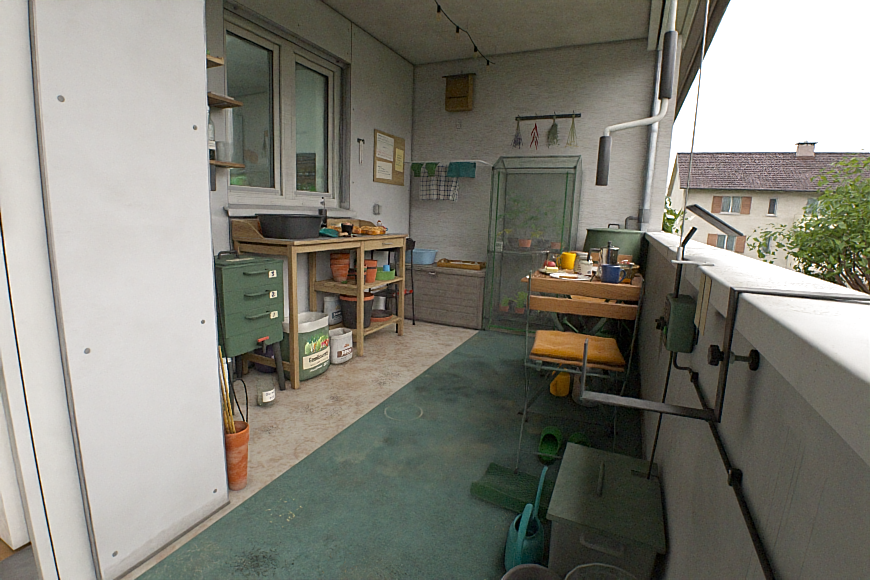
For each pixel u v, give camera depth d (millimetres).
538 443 1915
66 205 928
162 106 1100
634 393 2502
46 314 929
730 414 618
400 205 4263
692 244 1688
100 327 1021
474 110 4002
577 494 1100
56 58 874
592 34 3302
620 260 2796
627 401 609
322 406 2216
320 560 1219
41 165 887
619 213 3584
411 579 1167
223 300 1958
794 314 397
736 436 575
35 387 921
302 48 2946
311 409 2177
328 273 3339
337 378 2595
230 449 1472
